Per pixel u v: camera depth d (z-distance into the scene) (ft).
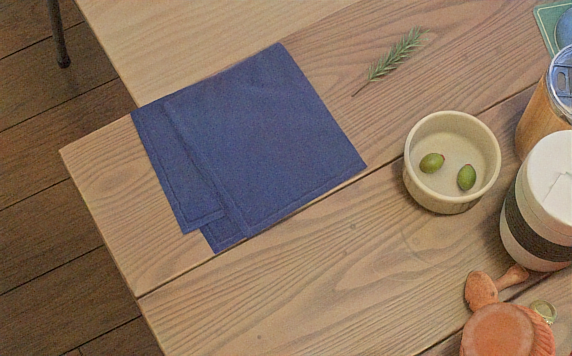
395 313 2.626
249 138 2.801
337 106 2.864
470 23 2.988
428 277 2.668
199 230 2.705
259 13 4.144
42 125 5.538
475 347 2.382
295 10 4.155
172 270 2.658
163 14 4.132
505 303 2.398
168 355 2.567
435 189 2.743
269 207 2.724
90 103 5.599
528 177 2.338
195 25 4.114
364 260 2.683
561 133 2.403
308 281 2.656
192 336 2.588
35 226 5.300
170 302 2.623
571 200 2.296
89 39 5.765
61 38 5.324
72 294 5.157
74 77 5.663
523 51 2.955
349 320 2.616
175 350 2.572
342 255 2.687
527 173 2.345
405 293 2.649
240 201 2.725
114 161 2.779
